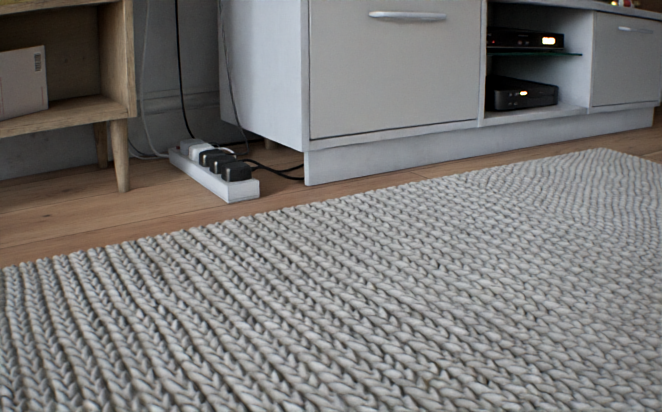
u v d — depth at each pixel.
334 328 0.662
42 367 0.571
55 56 1.248
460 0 1.254
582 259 0.826
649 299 0.699
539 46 1.516
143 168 1.339
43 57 1.113
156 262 0.839
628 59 1.672
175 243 0.899
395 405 0.532
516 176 1.238
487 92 1.483
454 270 0.806
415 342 0.631
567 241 0.892
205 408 0.520
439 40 1.252
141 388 0.548
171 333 0.647
